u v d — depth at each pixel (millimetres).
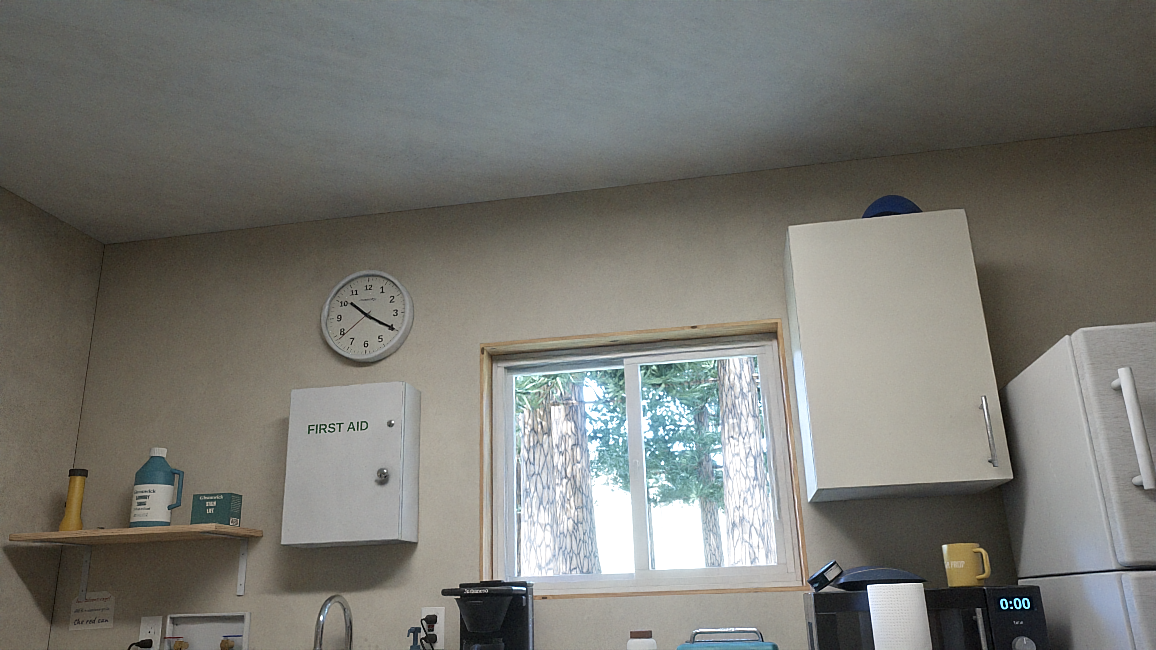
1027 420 2015
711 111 2380
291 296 2894
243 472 2742
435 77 2189
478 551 2532
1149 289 2398
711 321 2602
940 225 2239
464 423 2654
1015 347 2419
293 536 2489
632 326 2644
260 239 2982
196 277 2985
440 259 2831
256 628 2589
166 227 2978
